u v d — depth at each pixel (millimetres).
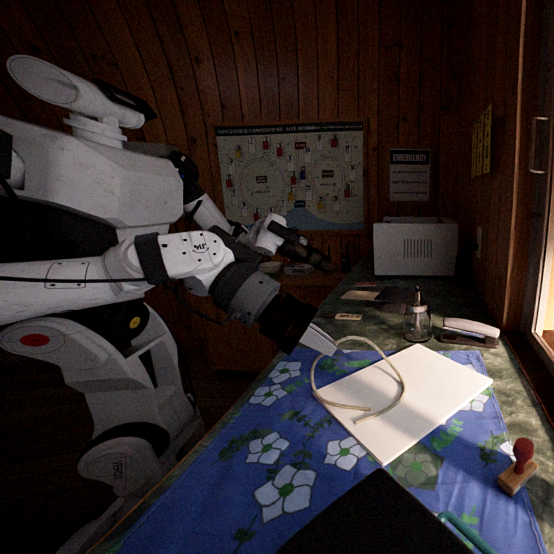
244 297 400
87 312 593
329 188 1941
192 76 1700
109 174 502
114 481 659
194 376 1867
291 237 825
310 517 295
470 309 935
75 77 502
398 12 1666
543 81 605
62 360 575
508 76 693
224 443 382
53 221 488
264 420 430
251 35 1656
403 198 1989
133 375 628
